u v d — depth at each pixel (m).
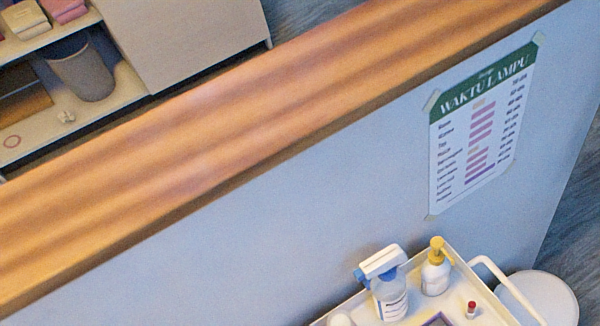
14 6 1.775
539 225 1.425
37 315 0.577
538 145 1.033
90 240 0.545
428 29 0.662
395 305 0.927
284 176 0.651
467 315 0.994
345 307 0.992
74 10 1.801
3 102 2.094
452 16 0.671
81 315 0.619
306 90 0.624
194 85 2.259
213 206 0.615
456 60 0.660
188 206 0.571
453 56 0.651
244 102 0.618
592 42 0.859
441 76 0.689
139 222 0.553
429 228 1.017
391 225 0.915
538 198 1.260
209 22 2.056
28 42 1.778
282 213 0.704
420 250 1.070
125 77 2.163
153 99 2.218
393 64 0.639
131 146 0.594
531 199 1.237
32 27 1.763
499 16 0.669
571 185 2.022
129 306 0.658
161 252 0.620
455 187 0.951
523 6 0.676
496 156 0.956
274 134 0.598
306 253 0.816
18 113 2.070
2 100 2.099
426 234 1.030
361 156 0.715
